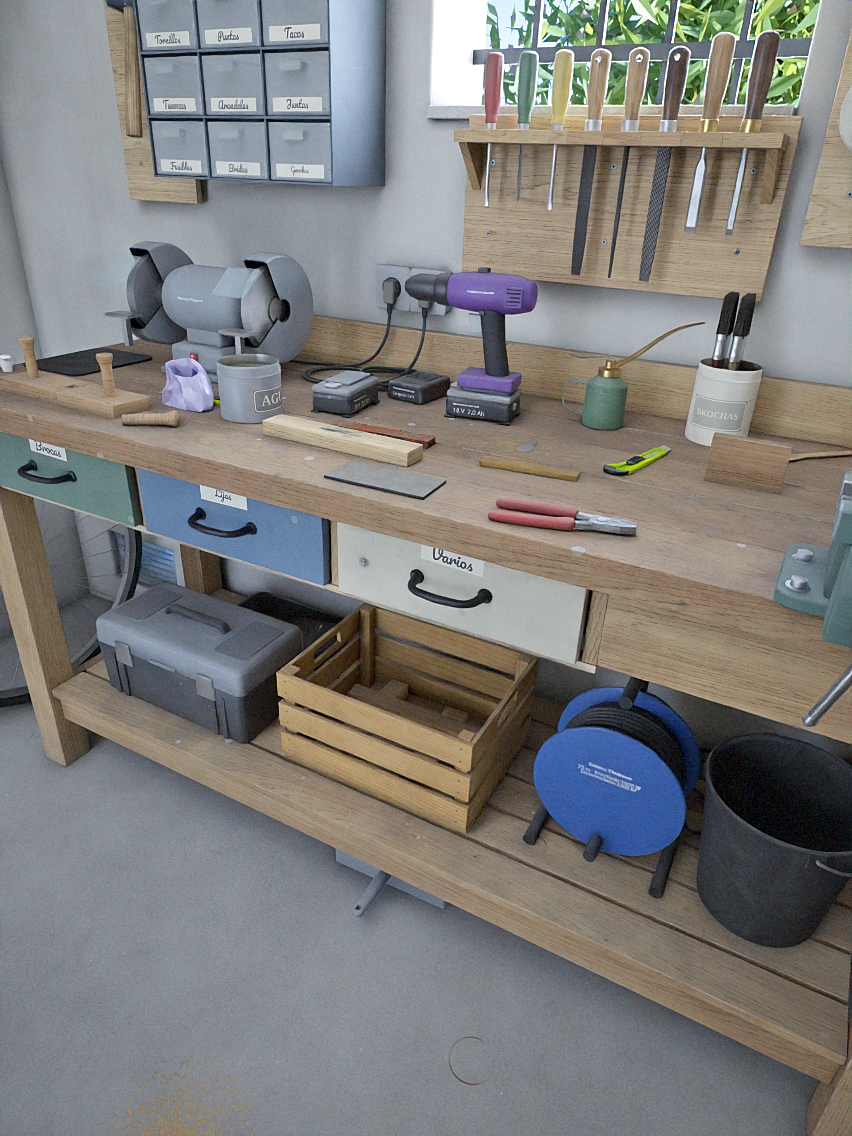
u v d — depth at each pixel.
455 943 1.381
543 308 1.374
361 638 1.620
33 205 1.877
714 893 1.172
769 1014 1.059
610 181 1.205
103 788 1.691
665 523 0.916
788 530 0.910
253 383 1.181
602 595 0.905
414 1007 1.273
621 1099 1.157
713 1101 1.159
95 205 1.782
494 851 1.310
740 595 0.772
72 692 1.642
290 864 1.524
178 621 1.578
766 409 1.241
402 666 1.771
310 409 1.293
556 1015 1.269
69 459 1.266
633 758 1.158
